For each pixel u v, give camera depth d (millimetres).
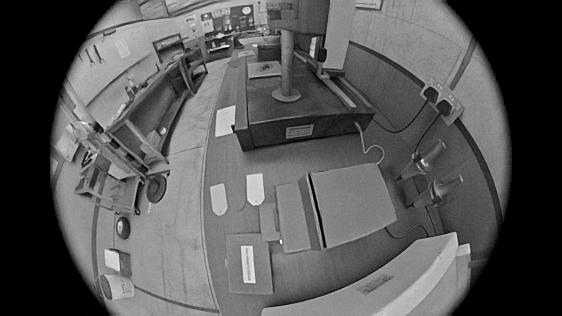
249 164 353
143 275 595
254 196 305
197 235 982
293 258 233
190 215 1079
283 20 136
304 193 197
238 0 1991
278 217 194
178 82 2192
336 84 403
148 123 1380
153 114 1490
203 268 818
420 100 278
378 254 217
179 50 1949
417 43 175
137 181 1068
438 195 152
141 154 1223
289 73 278
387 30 256
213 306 610
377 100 502
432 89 184
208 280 759
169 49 1561
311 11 81
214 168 347
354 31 425
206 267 827
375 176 194
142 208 1043
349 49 535
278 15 146
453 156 188
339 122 339
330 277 204
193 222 1045
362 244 237
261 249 215
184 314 474
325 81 392
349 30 259
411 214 257
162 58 1435
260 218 224
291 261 229
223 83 627
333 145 387
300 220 187
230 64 796
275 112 307
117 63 497
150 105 1391
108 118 612
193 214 1088
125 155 937
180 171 1338
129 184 1058
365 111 323
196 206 1134
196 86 2300
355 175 196
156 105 1547
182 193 1196
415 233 224
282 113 304
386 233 242
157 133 1333
